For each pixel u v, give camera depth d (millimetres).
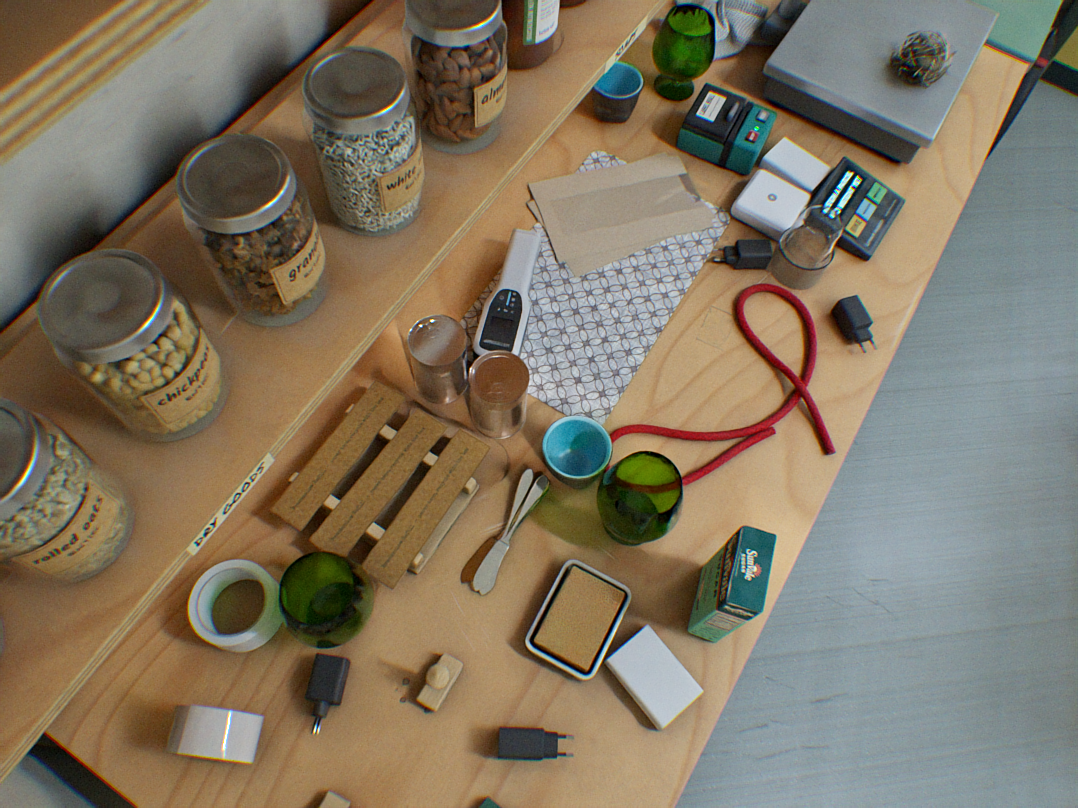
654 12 802
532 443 1073
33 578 487
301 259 551
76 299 461
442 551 1001
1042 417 2172
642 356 1141
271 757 885
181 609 951
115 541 512
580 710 926
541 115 715
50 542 448
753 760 1744
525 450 1068
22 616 499
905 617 1904
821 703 1806
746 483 1064
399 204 616
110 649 505
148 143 676
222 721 816
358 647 943
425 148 690
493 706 922
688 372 1135
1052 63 2726
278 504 980
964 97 1423
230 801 863
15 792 815
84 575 500
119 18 237
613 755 906
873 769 1748
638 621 975
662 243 1233
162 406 508
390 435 1030
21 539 440
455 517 1011
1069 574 1974
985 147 1369
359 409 1043
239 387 578
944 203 1306
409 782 882
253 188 505
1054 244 2452
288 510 977
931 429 2136
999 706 1822
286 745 891
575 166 1295
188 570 972
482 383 988
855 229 1232
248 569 928
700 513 1042
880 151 1326
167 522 531
